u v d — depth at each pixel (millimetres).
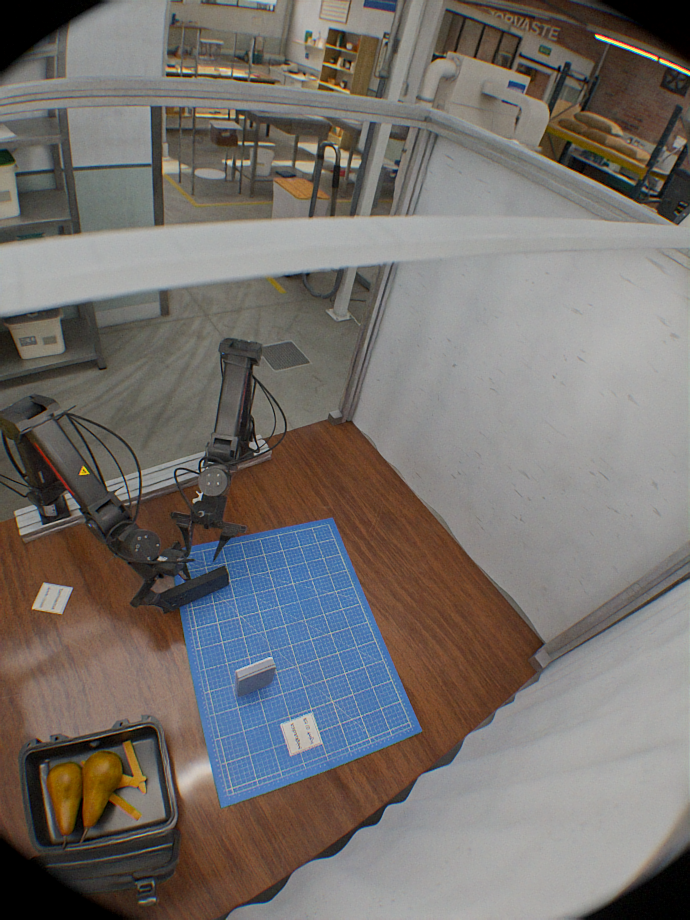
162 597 963
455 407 1195
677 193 2060
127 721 810
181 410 2574
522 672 1116
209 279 220
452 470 1298
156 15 1839
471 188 948
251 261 226
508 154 815
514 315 974
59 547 1078
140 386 2634
